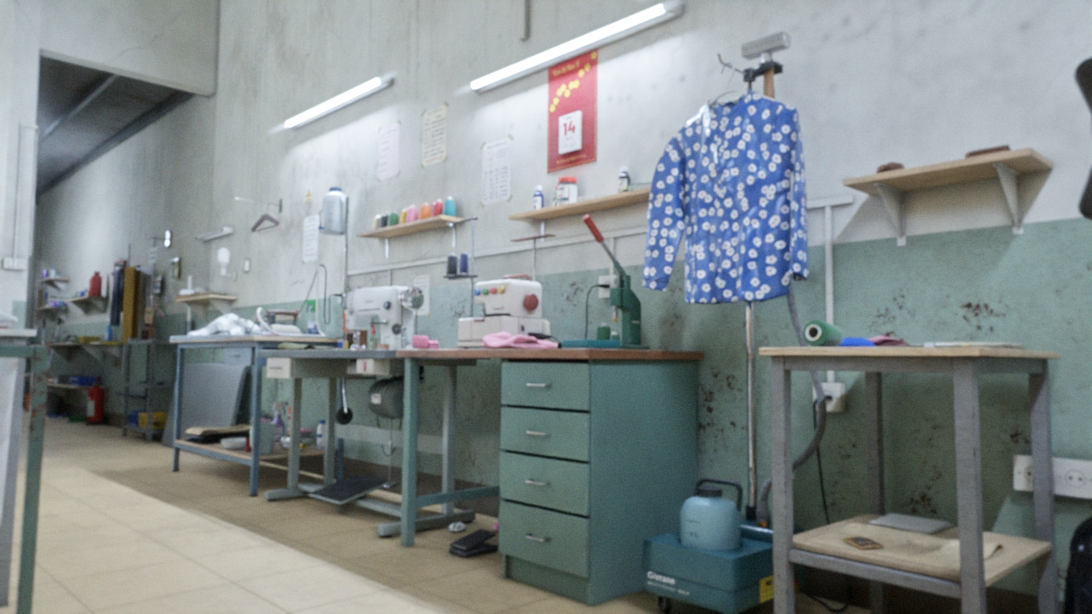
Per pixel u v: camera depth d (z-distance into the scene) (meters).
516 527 2.470
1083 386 1.913
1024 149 1.857
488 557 2.790
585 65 3.228
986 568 1.608
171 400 6.312
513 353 2.500
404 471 2.970
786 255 2.194
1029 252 2.012
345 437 3.990
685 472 2.597
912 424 2.197
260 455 4.075
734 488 2.602
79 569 2.610
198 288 5.892
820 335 1.786
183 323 6.441
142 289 7.438
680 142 2.467
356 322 3.704
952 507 2.111
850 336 2.341
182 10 6.139
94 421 7.953
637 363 2.444
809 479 2.411
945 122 2.179
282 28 5.444
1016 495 2.003
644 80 2.991
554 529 2.345
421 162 4.085
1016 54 2.061
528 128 3.473
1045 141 2.001
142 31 5.927
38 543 2.969
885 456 2.246
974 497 1.511
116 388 7.869
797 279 2.139
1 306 5.234
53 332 10.004
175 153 6.958
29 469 1.249
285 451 4.255
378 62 4.463
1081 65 0.196
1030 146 2.025
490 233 3.629
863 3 2.372
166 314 6.679
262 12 5.711
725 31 2.732
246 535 3.107
